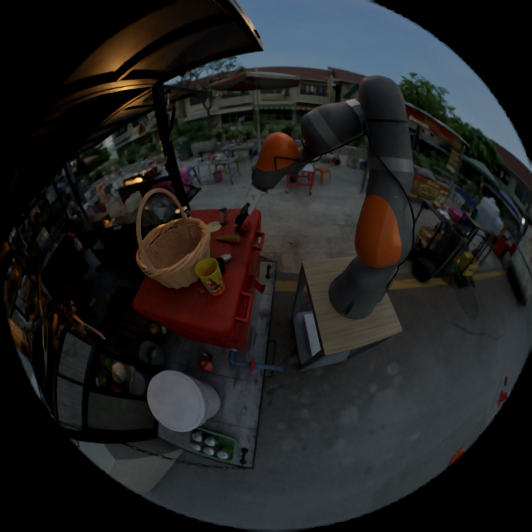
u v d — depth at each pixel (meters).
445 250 1.369
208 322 0.518
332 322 0.639
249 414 0.670
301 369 1.030
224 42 0.243
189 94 0.833
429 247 1.693
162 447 0.425
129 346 0.862
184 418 0.414
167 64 0.269
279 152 0.463
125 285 1.240
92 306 1.017
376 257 0.396
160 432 0.475
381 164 0.328
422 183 2.638
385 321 0.617
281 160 0.484
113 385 0.450
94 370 0.509
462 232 1.204
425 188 2.697
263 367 0.780
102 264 1.421
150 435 0.401
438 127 1.522
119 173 3.390
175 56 0.232
